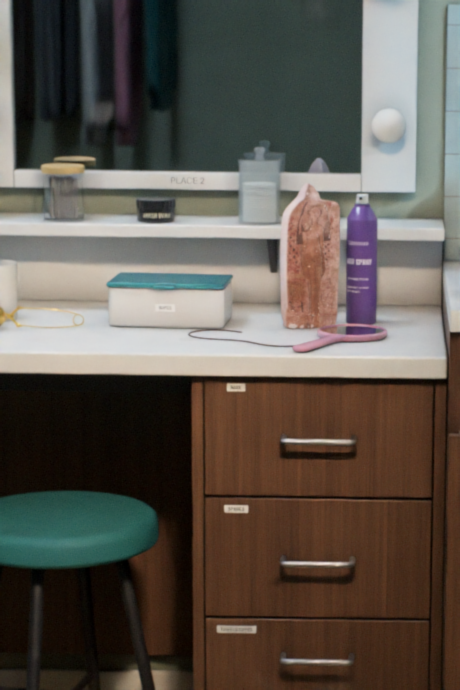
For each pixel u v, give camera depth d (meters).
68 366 3.185
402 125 3.500
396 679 3.307
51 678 3.825
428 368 3.181
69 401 3.696
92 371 3.186
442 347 3.261
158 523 3.741
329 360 3.180
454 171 3.628
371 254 3.432
